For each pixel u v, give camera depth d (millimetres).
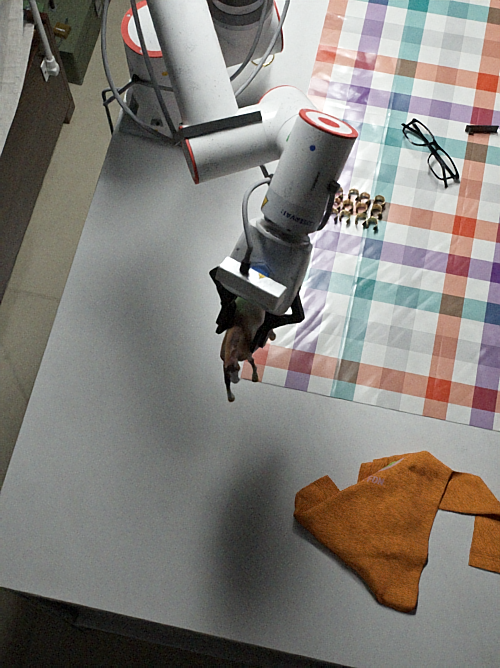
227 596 1560
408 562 1565
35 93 2526
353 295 1742
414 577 1566
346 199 1792
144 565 1578
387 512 1583
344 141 1259
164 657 2319
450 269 1759
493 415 1662
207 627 1543
